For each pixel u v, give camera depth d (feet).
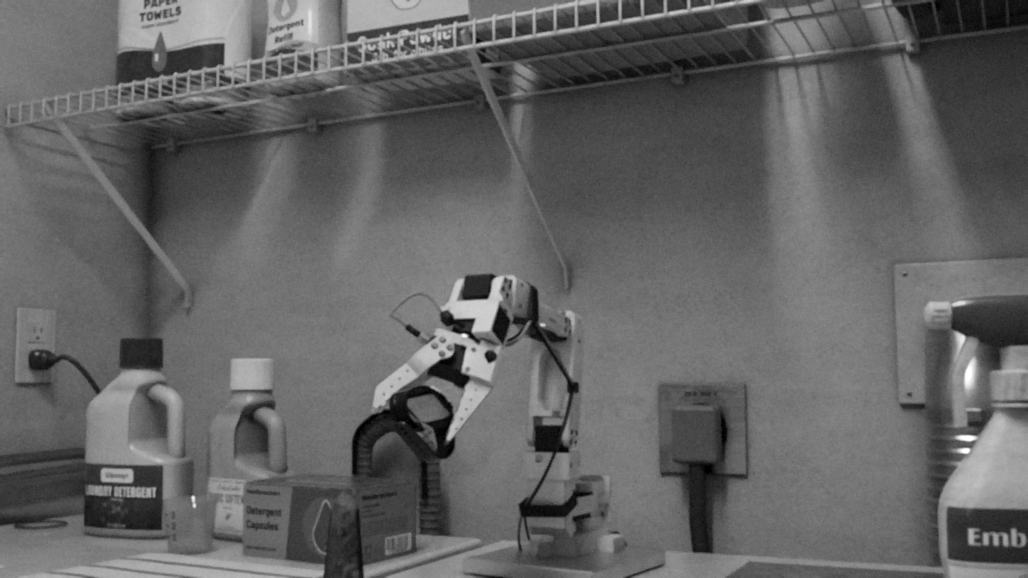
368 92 4.926
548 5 3.959
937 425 3.753
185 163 5.878
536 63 4.525
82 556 3.975
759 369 4.379
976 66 4.095
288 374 5.446
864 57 4.289
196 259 5.785
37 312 5.207
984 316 1.864
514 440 4.849
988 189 4.042
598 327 4.711
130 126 5.547
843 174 4.290
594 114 4.801
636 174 4.688
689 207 4.568
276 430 4.393
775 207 4.403
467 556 3.961
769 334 4.373
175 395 4.560
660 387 4.542
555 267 4.827
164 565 3.725
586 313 4.742
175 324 5.816
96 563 3.820
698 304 4.517
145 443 4.543
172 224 5.885
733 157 4.499
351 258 5.329
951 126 4.120
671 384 4.541
